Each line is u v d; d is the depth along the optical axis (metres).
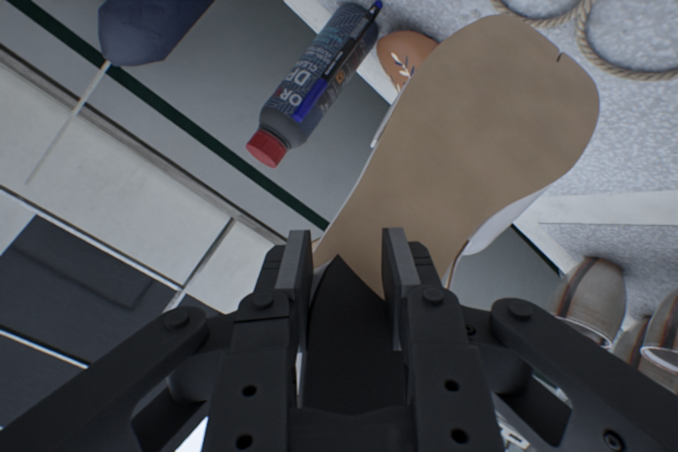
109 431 0.069
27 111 1.509
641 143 0.333
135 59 1.096
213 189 1.359
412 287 0.100
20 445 0.061
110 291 1.636
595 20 0.266
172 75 1.346
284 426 0.057
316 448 0.060
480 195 0.157
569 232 0.522
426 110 0.160
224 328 0.092
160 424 0.086
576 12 0.258
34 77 1.115
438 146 0.158
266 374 0.066
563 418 0.085
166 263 1.717
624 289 0.508
